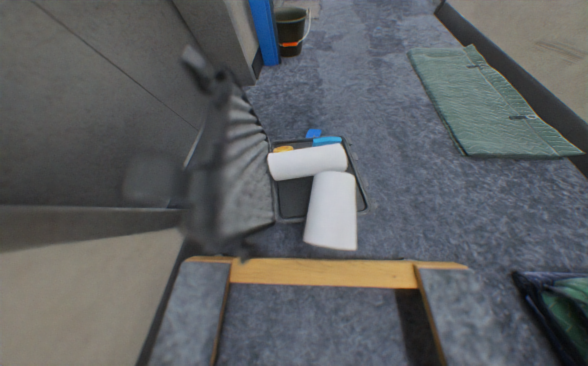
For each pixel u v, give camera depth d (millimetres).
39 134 305
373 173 636
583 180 597
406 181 614
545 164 635
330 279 375
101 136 398
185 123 672
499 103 779
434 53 1016
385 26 1306
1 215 167
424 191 592
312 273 382
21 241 180
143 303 337
